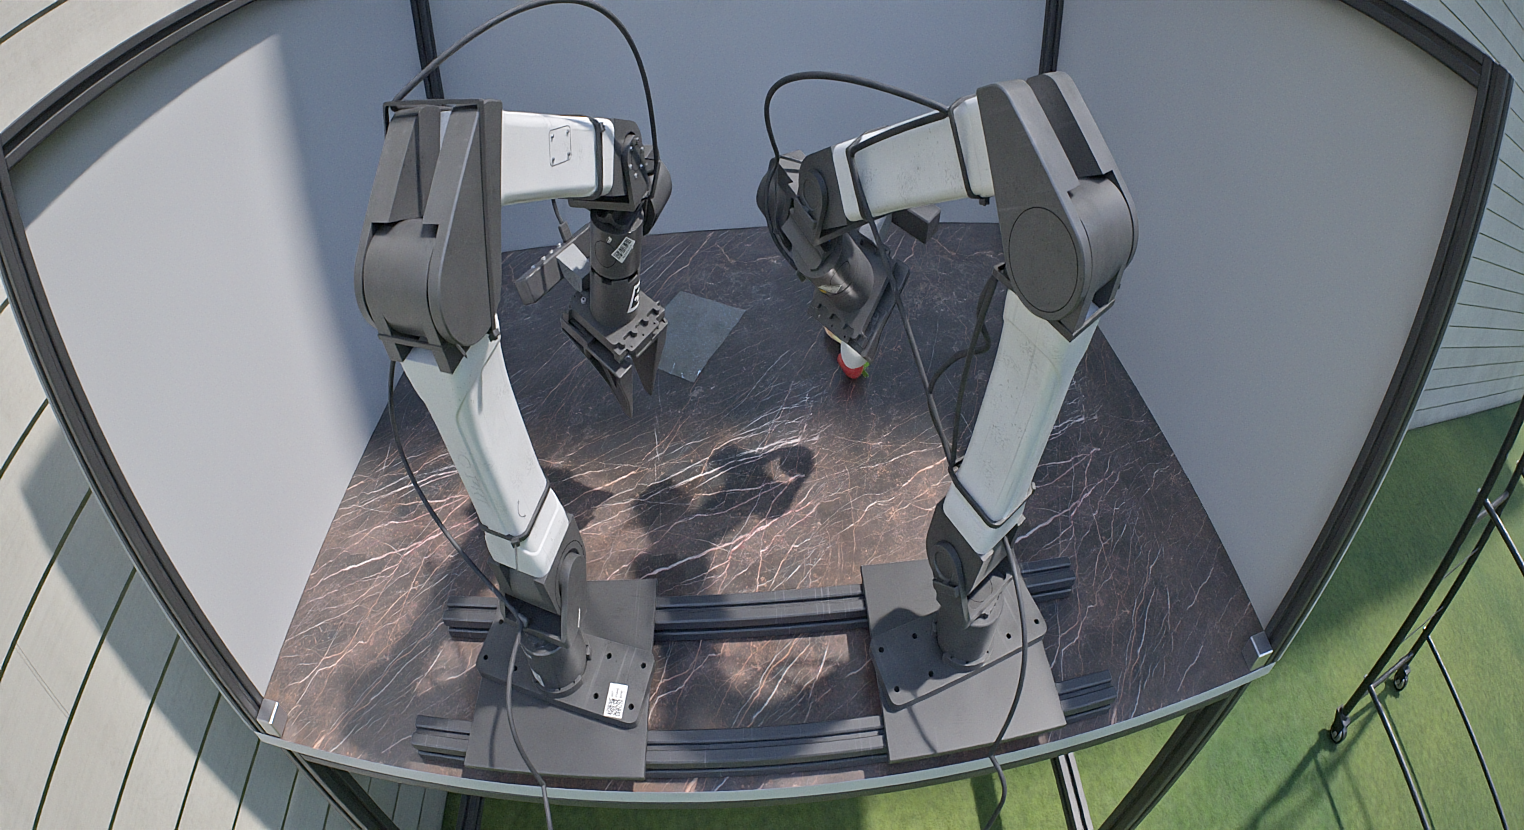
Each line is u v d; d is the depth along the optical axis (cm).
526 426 91.6
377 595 70.0
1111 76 91.4
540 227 128.9
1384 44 33.6
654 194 59.7
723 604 66.6
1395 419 36.7
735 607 66.7
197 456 50.3
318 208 75.3
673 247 127.3
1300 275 52.7
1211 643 60.1
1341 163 43.5
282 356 67.7
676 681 63.6
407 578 72.1
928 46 112.4
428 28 102.0
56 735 29.7
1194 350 76.1
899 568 67.8
